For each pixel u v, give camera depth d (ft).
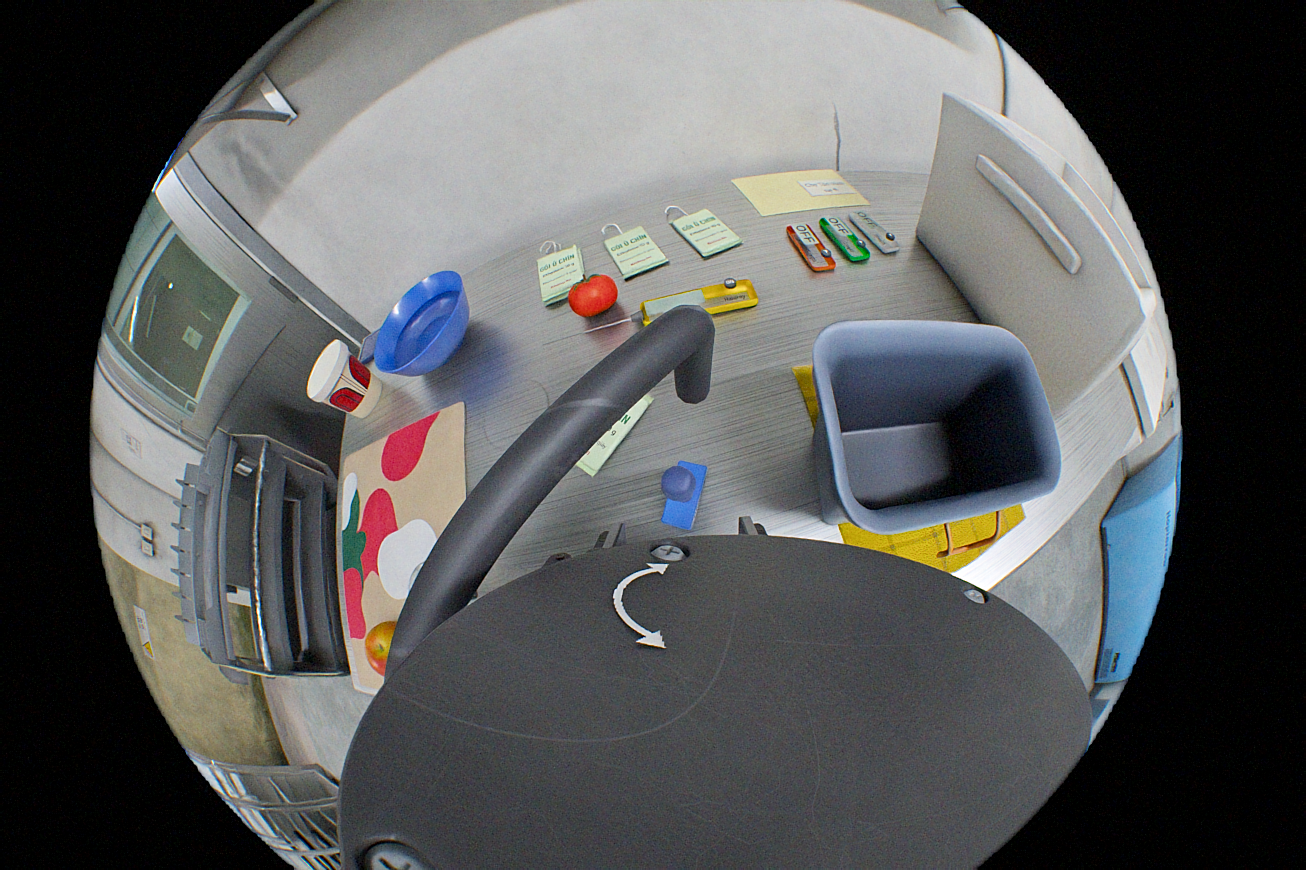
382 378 1.709
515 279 1.656
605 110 1.217
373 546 1.333
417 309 1.593
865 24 0.507
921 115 1.009
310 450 3.193
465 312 1.431
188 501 1.548
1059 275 0.424
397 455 1.458
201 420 1.798
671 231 1.516
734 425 1.140
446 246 1.737
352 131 0.825
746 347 1.221
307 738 3.721
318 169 0.896
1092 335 0.348
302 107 0.493
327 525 3.682
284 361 1.957
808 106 1.185
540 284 1.515
